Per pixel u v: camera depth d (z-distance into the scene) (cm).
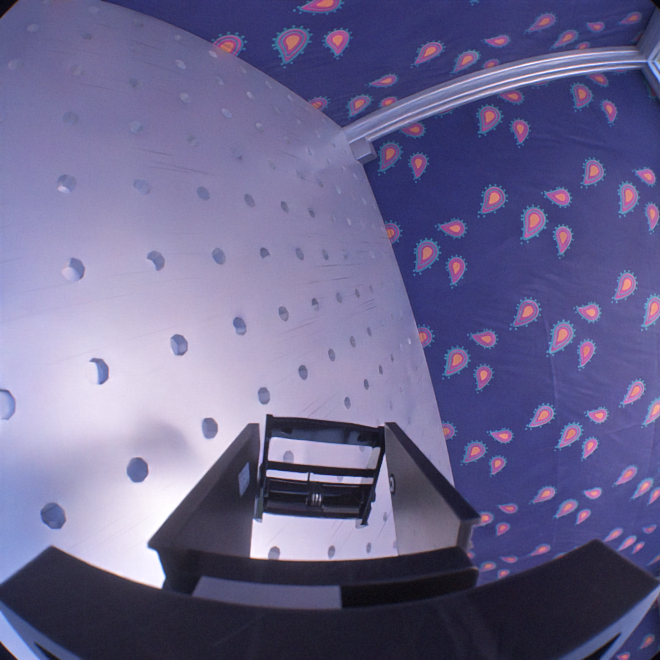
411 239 54.4
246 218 22.7
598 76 27.6
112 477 10.3
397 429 10.7
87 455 9.7
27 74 6.4
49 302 9.5
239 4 17.5
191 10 16.0
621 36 16.7
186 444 14.3
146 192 15.7
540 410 49.0
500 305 49.4
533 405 49.5
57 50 7.7
